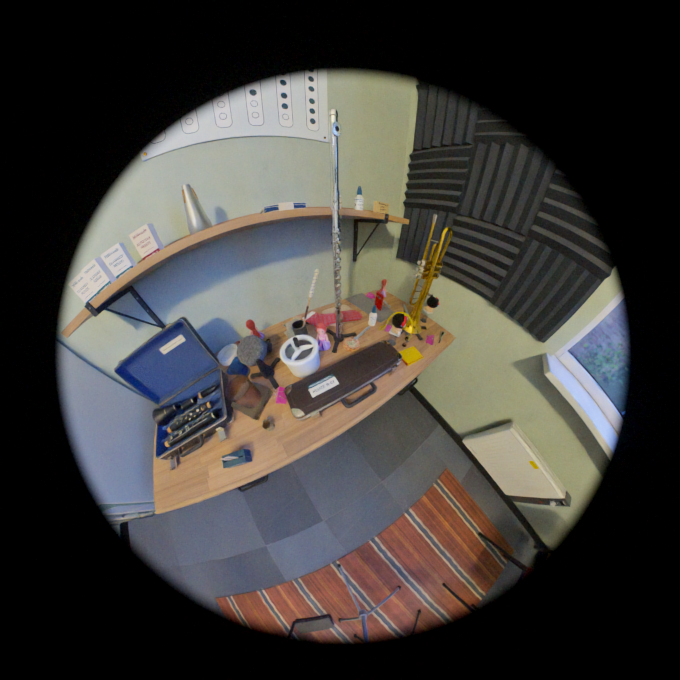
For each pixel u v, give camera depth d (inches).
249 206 10.59
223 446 11.53
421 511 22.71
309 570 13.17
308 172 10.41
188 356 13.52
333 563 14.86
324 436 13.38
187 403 12.91
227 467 9.39
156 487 5.74
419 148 8.65
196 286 13.08
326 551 17.19
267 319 24.51
